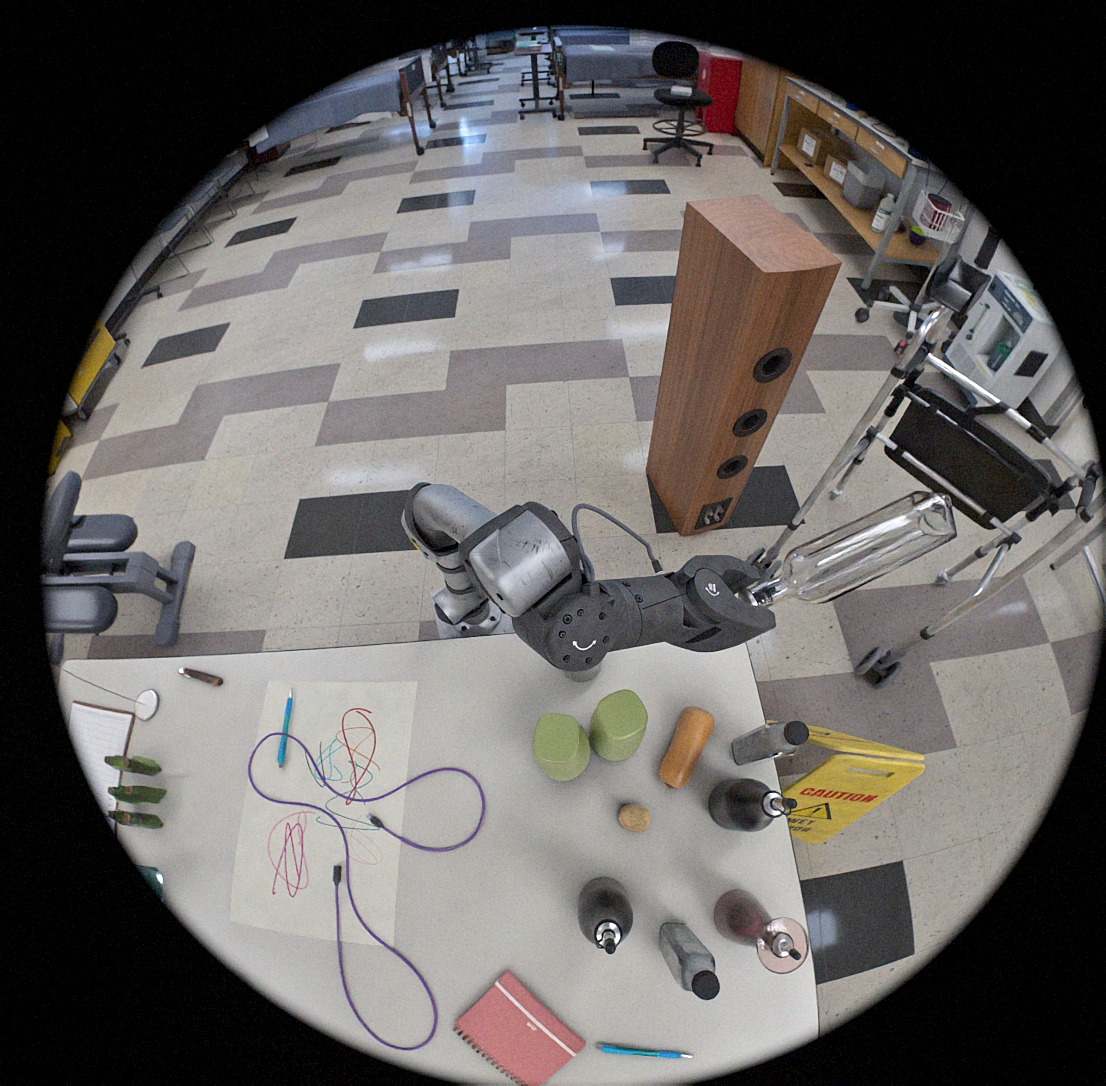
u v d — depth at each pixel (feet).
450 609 2.725
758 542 5.893
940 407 3.926
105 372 8.450
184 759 2.491
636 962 2.019
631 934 2.081
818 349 7.708
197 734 2.565
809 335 3.563
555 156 12.216
